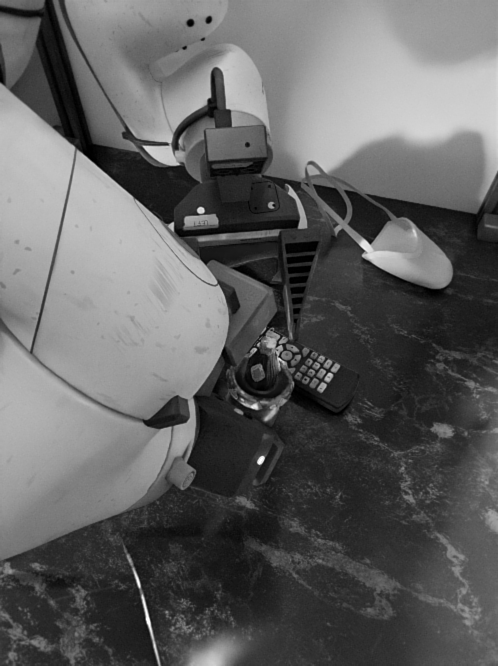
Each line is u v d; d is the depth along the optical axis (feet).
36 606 1.305
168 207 2.367
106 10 1.121
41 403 0.395
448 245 2.206
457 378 1.762
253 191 1.244
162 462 0.600
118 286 0.375
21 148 0.336
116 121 2.550
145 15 1.120
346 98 2.100
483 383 1.749
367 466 1.553
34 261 0.339
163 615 1.294
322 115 2.191
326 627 1.278
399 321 1.927
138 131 1.366
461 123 2.039
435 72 1.918
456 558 1.385
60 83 2.357
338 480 1.524
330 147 2.302
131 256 0.384
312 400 1.702
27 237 0.332
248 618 1.290
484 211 2.216
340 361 1.806
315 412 1.673
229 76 1.274
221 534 1.422
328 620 1.288
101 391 0.404
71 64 2.369
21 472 0.399
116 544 1.404
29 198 0.330
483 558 1.385
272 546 1.402
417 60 1.904
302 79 2.093
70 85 2.420
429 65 1.905
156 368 0.418
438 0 1.734
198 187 1.242
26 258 0.337
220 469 0.796
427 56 1.882
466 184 2.243
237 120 1.242
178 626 1.278
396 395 1.716
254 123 1.265
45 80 5.033
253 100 1.290
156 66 1.398
